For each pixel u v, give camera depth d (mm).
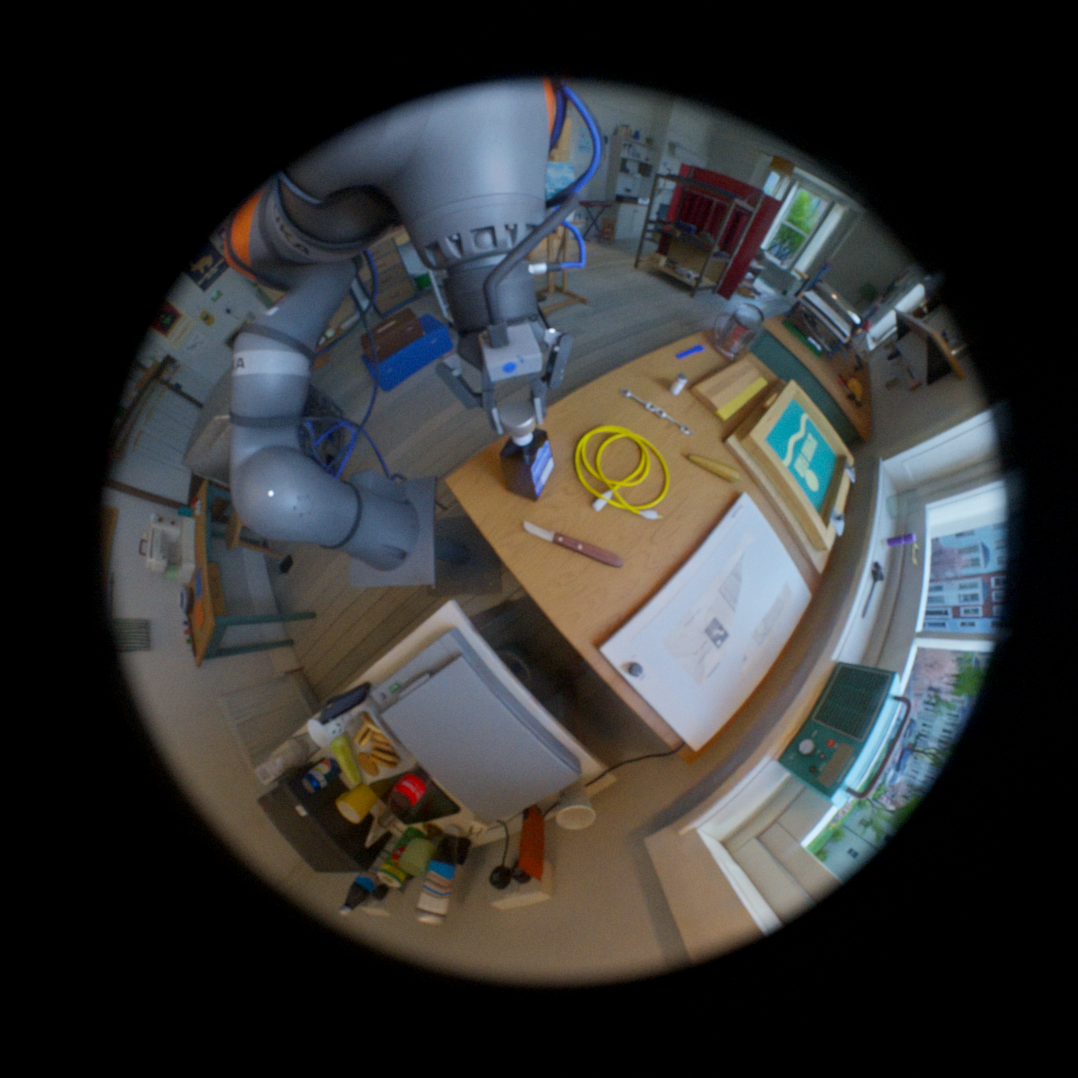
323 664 1049
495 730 348
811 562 369
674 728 305
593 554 369
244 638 725
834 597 328
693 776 282
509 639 1133
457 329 145
